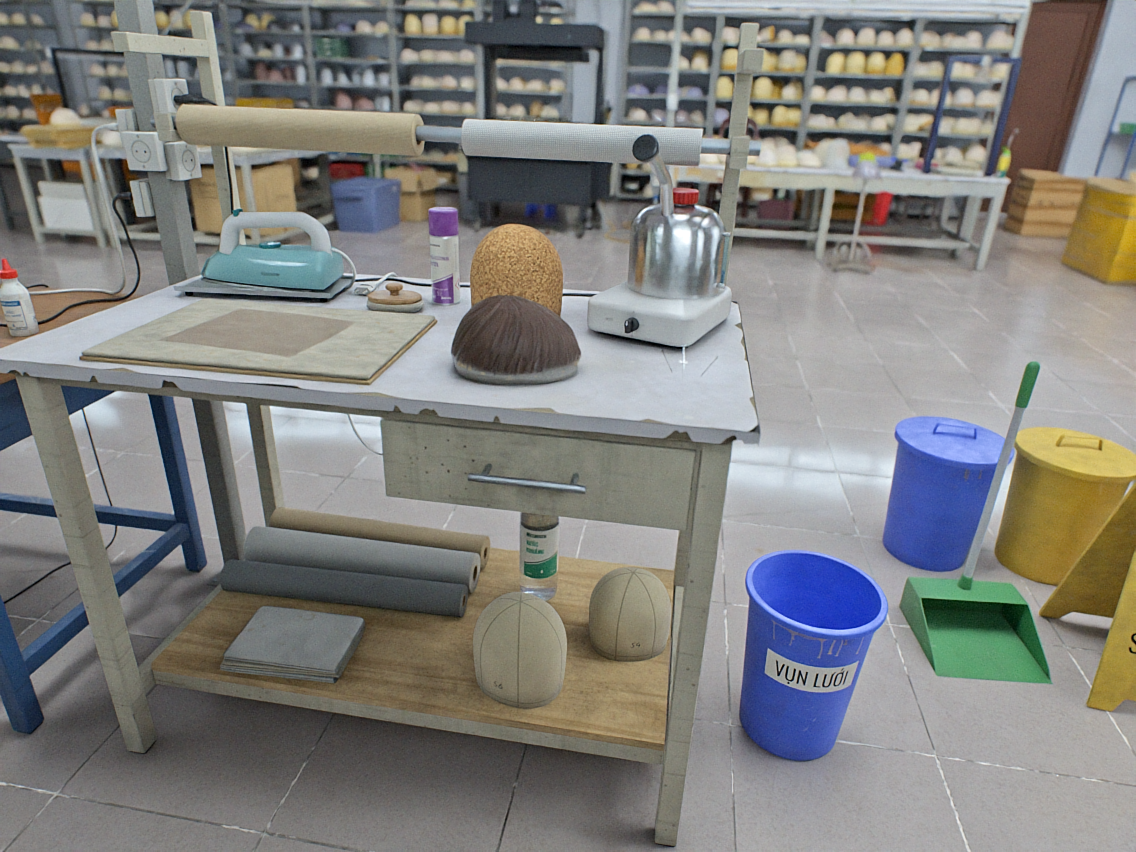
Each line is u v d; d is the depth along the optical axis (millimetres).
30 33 9156
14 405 1461
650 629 1488
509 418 1008
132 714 1440
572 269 5516
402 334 1236
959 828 1396
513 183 6507
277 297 1469
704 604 1110
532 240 1295
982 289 5341
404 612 1639
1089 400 3419
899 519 2157
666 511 1060
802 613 1628
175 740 1524
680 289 1293
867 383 3530
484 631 1375
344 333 1232
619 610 1475
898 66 7801
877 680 1741
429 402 1019
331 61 9116
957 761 1536
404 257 5710
